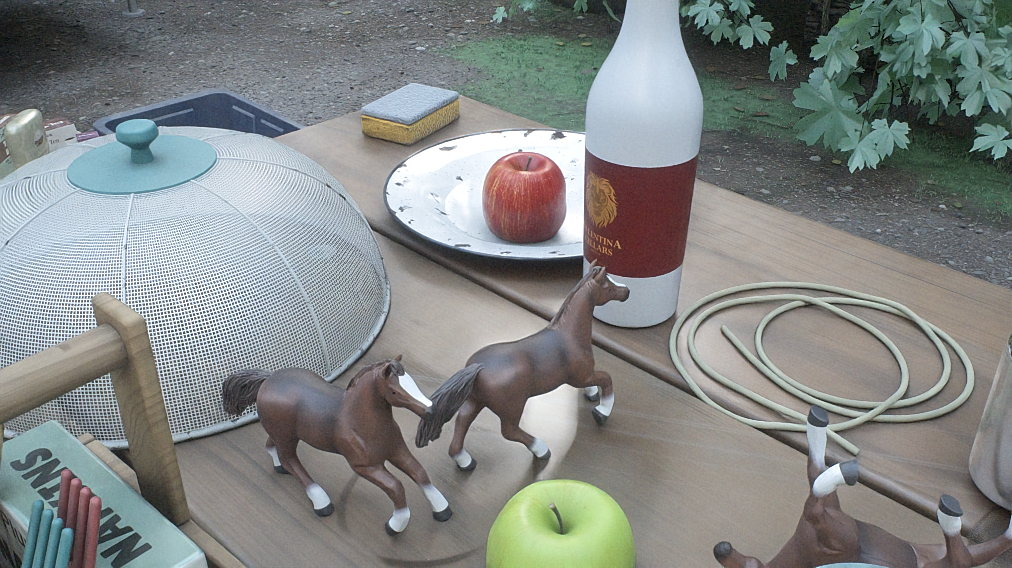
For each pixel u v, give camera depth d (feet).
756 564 1.621
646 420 2.094
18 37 14.618
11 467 1.324
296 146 3.400
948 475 1.944
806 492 1.902
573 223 2.876
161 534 1.216
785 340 2.358
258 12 15.837
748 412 2.123
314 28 15.032
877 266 2.669
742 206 2.989
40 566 1.118
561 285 2.582
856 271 2.645
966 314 2.458
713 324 2.419
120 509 1.254
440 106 3.489
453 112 3.573
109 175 2.196
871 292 2.550
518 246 2.664
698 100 2.155
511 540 1.512
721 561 1.620
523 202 2.657
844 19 9.390
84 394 1.961
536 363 1.867
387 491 1.728
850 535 1.519
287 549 1.774
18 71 13.305
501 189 2.670
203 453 2.003
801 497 1.890
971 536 1.799
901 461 1.980
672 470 1.957
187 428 2.072
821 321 2.430
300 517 1.844
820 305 2.463
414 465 1.794
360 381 1.682
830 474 1.464
